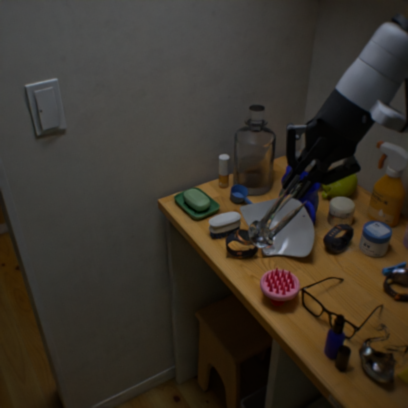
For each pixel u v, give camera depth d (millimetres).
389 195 1238
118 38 1122
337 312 1071
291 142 748
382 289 1121
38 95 1084
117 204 1364
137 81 1202
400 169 1198
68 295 1445
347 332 1029
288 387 1216
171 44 1197
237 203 1376
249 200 1351
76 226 1332
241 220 1321
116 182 1324
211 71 1295
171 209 1363
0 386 1910
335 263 1188
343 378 944
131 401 1852
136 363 1775
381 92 682
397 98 1233
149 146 1318
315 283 1087
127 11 1101
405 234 1218
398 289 1120
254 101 1422
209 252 1225
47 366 1977
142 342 1731
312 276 1156
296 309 1079
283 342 1021
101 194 1319
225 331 1573
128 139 1274
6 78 1044
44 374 1949
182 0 1153
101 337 1610
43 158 1181
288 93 1473
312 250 1225
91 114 1185
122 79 1179
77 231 1342
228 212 1267
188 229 1295
